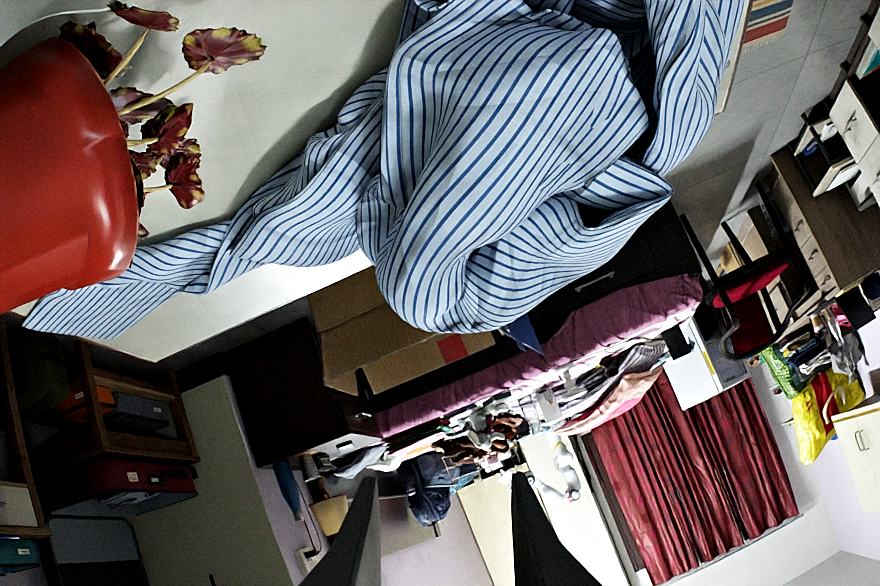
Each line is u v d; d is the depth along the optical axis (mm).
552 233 400
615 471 6128
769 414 6093
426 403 3171
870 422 3368
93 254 257
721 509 5833
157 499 2666
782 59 2281
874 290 3049
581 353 3125
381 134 378
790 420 5588
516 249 412
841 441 3946
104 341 598
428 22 337
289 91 395
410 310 413
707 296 3734
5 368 1789
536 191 372
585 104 342
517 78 331
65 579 2164
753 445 5912
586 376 3802
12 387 1789
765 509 5760
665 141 367
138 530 2744
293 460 2832
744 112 2611
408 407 3191
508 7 338
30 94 227
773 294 3961
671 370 5470
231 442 2772
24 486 1642
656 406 6250
